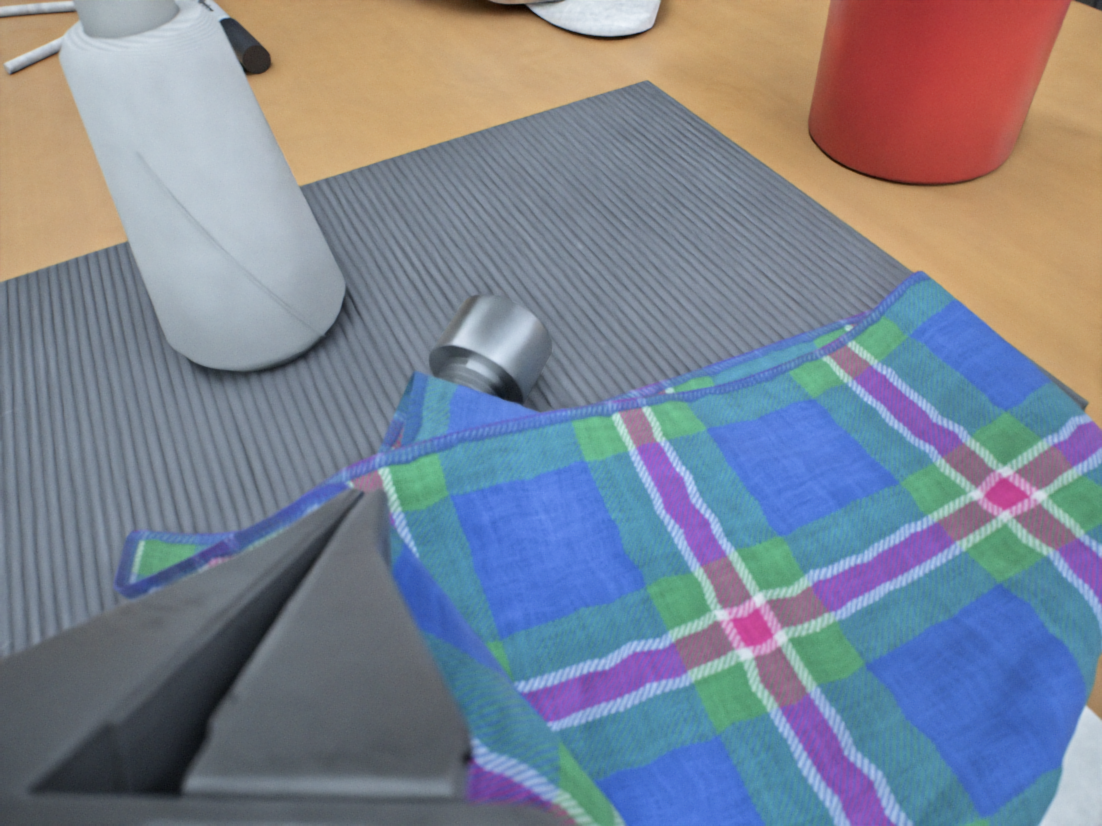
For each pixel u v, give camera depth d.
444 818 0.053
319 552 0.110
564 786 0.123
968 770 0.148
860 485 0.203
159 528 0.212
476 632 0.183
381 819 0.053
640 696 0.172
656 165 0.319
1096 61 0.370
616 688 0.173
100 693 0.068
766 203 0.297
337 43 0.426
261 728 0.063
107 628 0.081
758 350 0.243
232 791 0.057
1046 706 0.153
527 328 0.217
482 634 0.182
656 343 0.249
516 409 0.204
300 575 0.104
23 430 0.239
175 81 0.186
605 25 0.408
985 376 0.214
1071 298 0.259
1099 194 0.298
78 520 0.215
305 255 0.234
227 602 0.087
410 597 0.137
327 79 0.397
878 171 0.307
